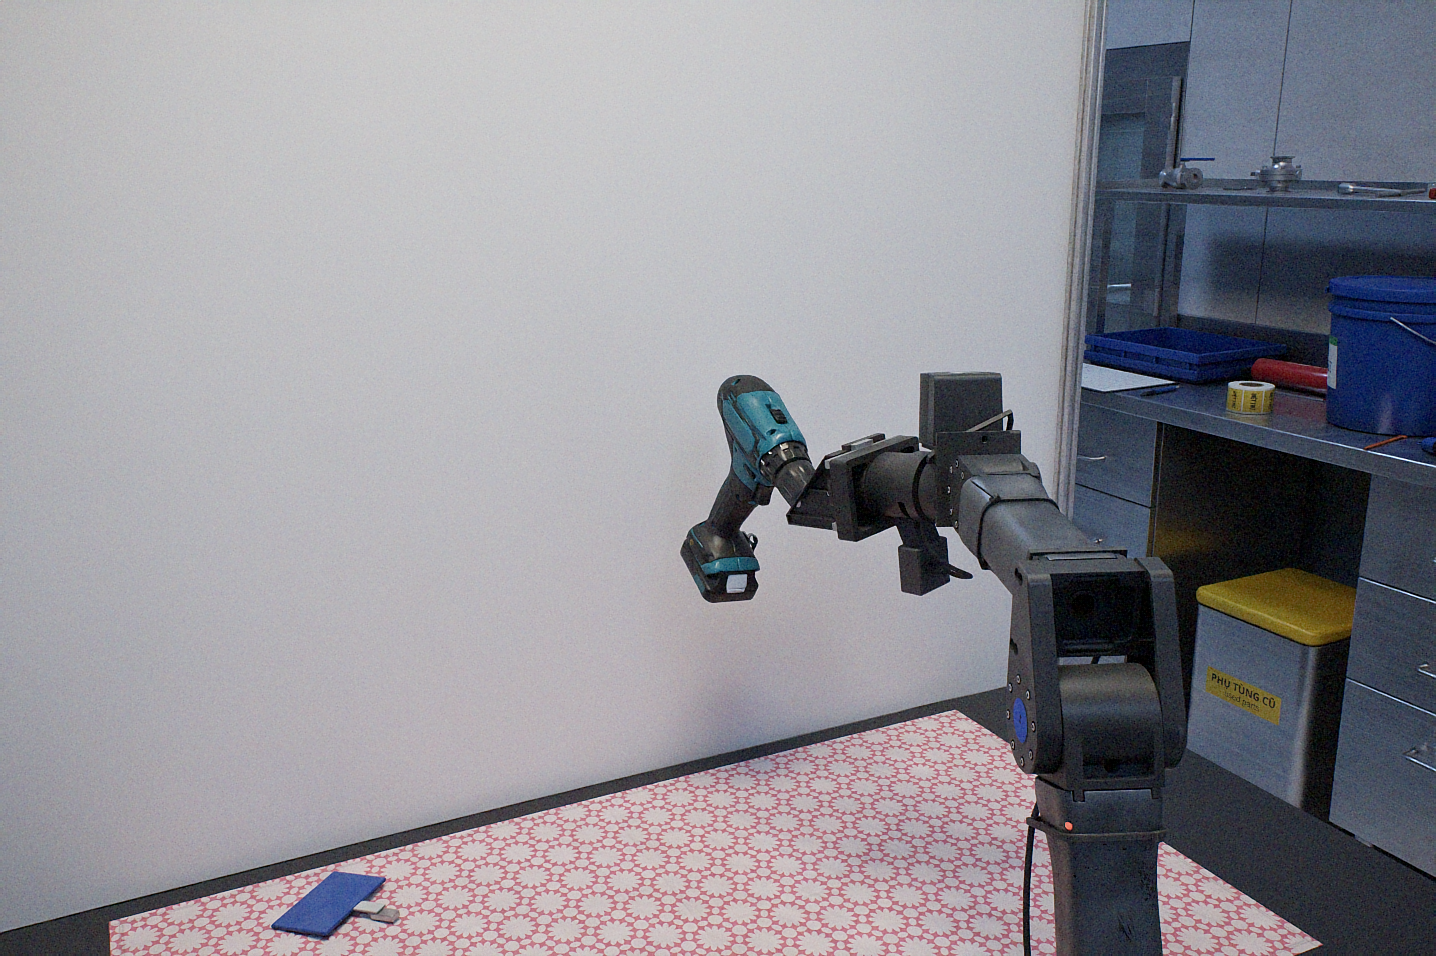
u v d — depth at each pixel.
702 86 1.298
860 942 1.148
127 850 1.220
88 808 1.196
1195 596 2.912
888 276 1.450
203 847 1.252
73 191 1.074
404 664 1.299
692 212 1.325
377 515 1.251
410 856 1.295
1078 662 3.055
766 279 1.381
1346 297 2.375
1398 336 2.312
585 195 1.270
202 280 1.133
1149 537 2.805
